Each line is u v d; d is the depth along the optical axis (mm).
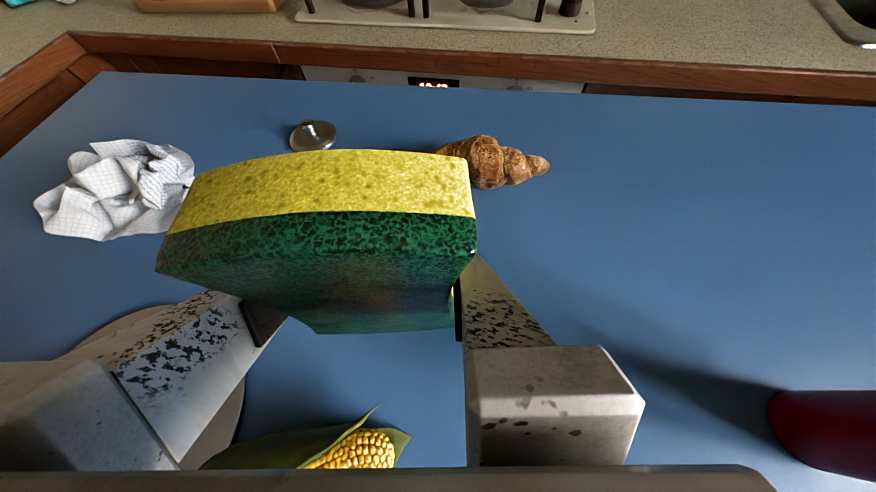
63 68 576
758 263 279
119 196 346
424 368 249
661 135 366
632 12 507
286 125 410
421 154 66
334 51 508
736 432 217
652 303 266
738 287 269
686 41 458
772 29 462
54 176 384
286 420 236
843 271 272
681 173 336
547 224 312
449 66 494
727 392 230
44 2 651
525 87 548
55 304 295
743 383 232
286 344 265
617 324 259
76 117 444
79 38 581
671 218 308
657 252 290
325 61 527
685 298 267
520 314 59
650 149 355
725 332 251
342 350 260
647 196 323
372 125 401
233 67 627
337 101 431
